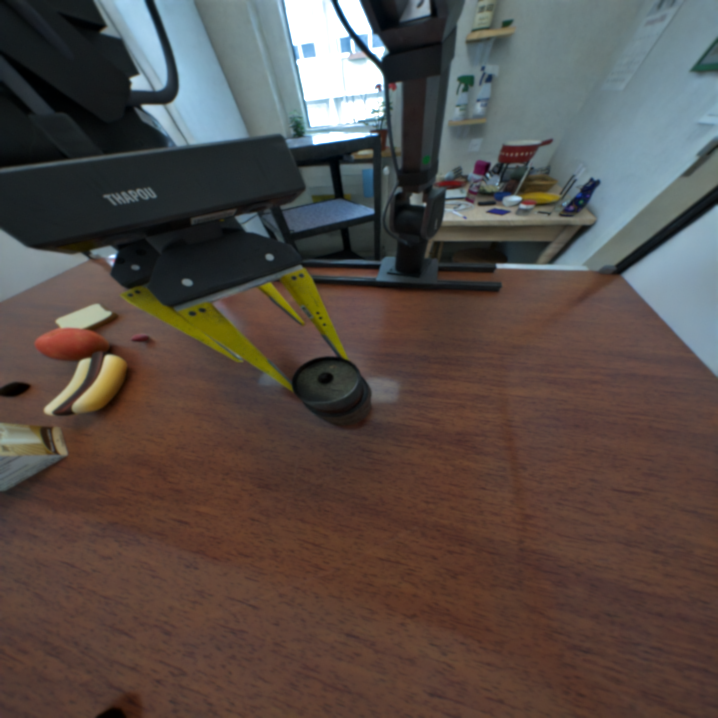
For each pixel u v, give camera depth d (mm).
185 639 184
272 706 160
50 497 264
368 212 1348
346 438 284
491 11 910
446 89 235
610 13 912
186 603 198
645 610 176
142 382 370
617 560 195
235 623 188
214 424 310
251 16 1064
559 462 248
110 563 220
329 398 196
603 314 395
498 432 275
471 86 1116
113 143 107
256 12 1087
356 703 159
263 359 186
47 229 78
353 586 197
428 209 341
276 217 1097
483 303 440
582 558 198
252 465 271
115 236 91
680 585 183
